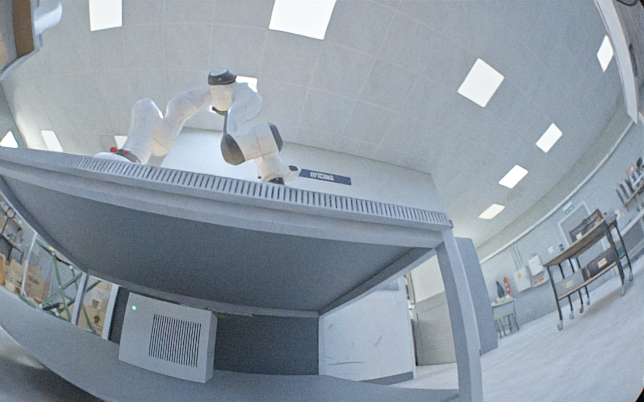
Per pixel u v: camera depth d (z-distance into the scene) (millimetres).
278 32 2007
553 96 2133
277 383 861
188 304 1466
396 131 3055
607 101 1653
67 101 2140
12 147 294
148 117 664
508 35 1671
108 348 686
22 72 1289
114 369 396
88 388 184
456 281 507
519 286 4420
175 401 332
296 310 1516
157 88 2378
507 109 2539
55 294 1054
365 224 544
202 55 2133
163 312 749
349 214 510
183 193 446
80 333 702
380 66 2312
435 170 3661
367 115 2866
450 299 504
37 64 1383
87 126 2613
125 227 615
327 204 498
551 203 3975
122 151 563
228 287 1076
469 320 443
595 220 1074
